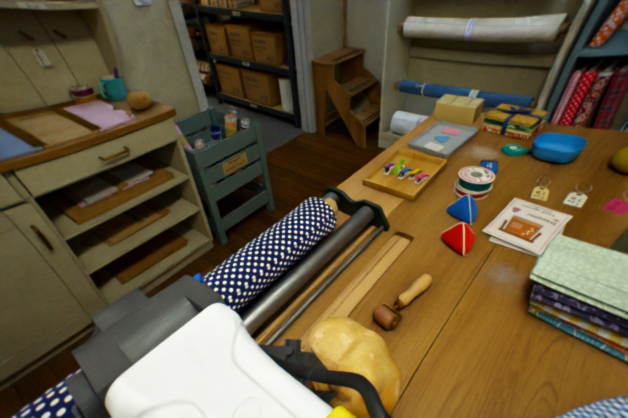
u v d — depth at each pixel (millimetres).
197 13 3523
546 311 612
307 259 698
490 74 2535
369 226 849
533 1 2242
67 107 1637
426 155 1049
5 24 1546
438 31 2355
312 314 665
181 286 228
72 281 1561
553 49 2281
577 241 640
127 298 295
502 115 1145
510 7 2311
